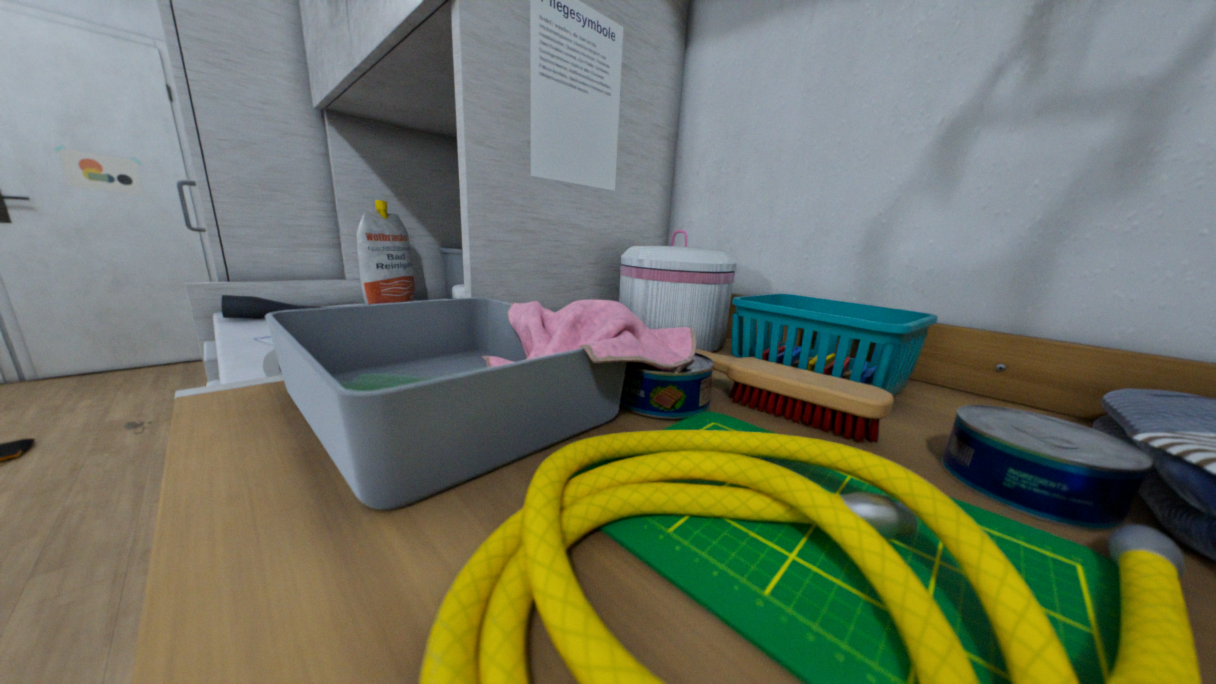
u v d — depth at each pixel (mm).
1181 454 208
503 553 165
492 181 464
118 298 2575
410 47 519
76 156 2340
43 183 2284
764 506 202
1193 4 319
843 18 483
